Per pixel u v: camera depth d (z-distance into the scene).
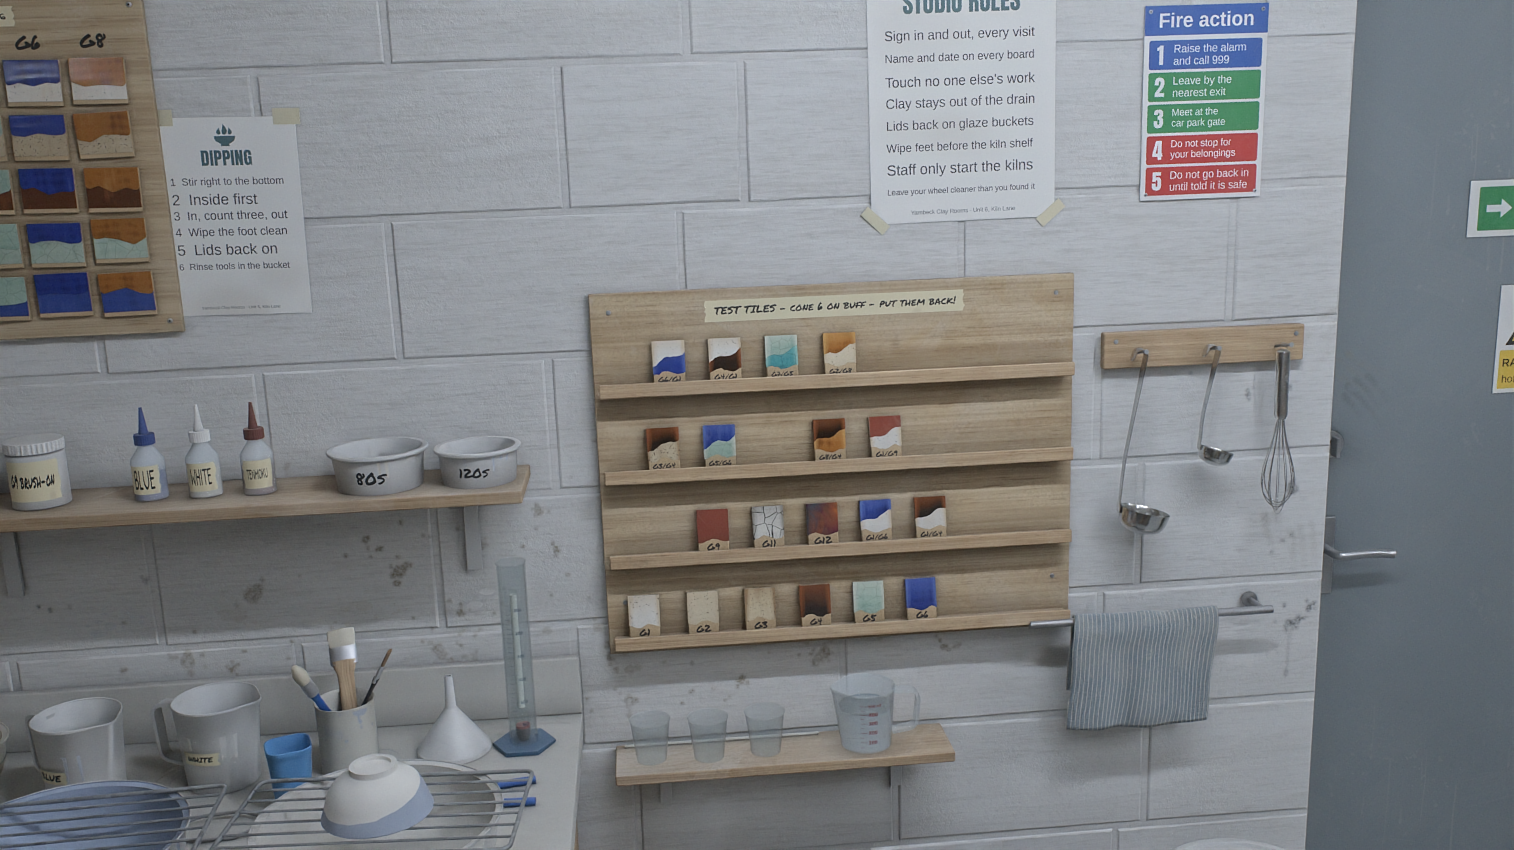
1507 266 2.430
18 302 2.015
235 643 2.182
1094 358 2.208
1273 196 2.173
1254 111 2.136
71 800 1.735
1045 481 2.225
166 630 2.164
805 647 2.269
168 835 1.759
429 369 2.113
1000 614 2.225
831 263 2.132
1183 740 2.371
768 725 2.294
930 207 2.125
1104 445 2.239
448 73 2.019
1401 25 2.318
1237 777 2.396
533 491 2.172
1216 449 2.216
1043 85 2.100
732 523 2.192
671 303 2.106
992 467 2.211
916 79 2.080
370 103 2.018
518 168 2.058
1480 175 2.389
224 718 1.969
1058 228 2.153
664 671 2.256
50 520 1.937
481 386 2.126
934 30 2.067
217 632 2.173
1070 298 2.162
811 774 2.320
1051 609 2.267
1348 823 2.650
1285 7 2.109
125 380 2.076
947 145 2.107
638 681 2.255
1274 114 2.145
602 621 2.230
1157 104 2.120
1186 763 2.381
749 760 2.201
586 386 2.140
